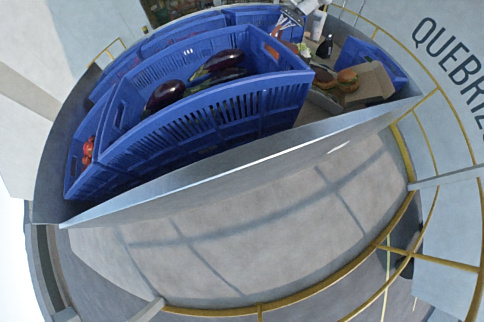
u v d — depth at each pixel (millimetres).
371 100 294
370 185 957
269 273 803
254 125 329
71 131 221
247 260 852
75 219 90
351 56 410
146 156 262
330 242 847
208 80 390
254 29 266
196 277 789
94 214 102
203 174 119
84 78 243
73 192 152
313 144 133
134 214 173
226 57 343
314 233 888
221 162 121
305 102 517
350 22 979
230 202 995
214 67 369
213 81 391
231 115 259
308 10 274
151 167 321
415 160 1005
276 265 826
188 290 727
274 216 952
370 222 843
